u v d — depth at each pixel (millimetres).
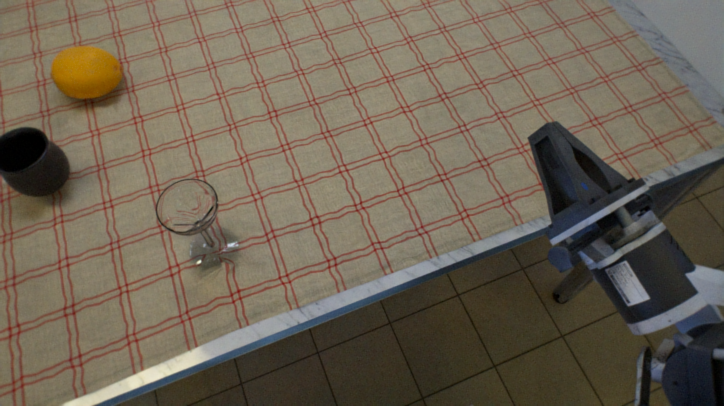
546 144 376
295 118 764
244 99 780
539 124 764
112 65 747
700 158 739
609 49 839
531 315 1388
